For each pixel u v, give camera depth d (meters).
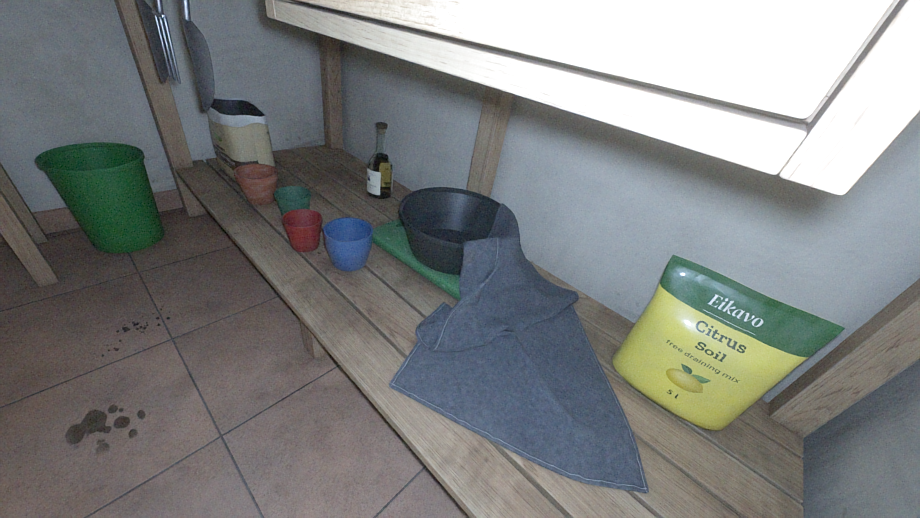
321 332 0.650
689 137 0.165
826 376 0.578
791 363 0.502
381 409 0.551
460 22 0.228
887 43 0.119
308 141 1.435
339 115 1.384
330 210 1.022
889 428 0.524
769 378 0.514
